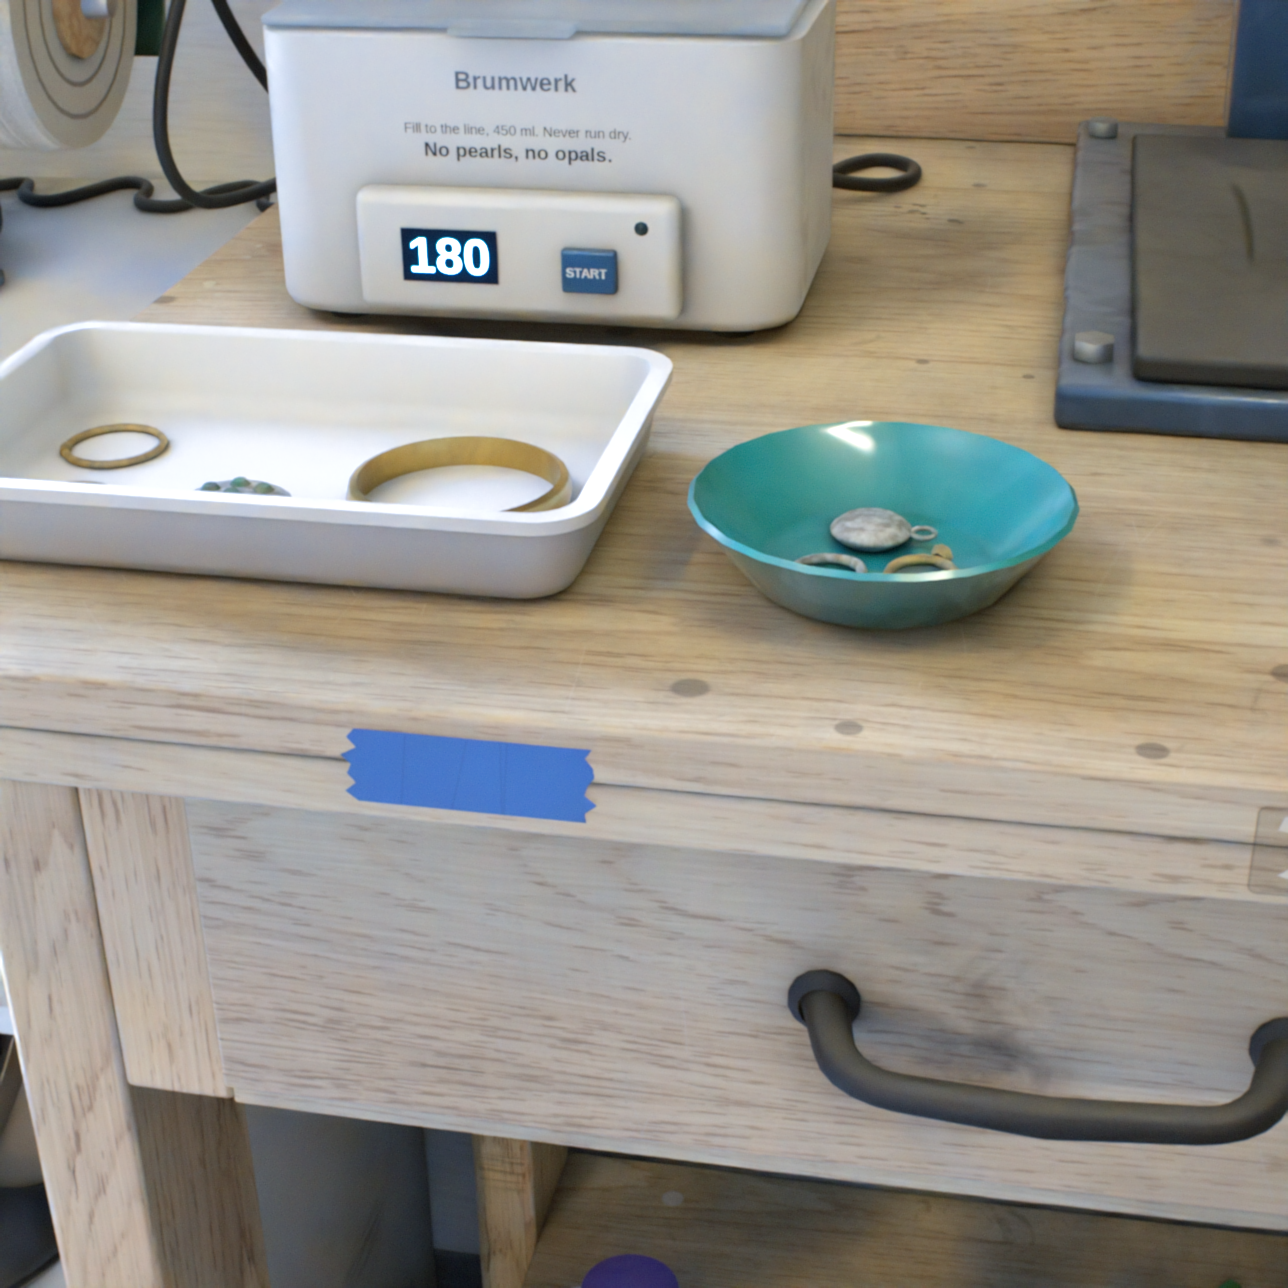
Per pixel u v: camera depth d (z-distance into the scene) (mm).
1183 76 1005
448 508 590
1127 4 995
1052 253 881
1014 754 527
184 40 1122
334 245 797
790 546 623
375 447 698
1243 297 750
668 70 740
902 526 620
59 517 617
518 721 548
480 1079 647
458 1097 652
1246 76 939
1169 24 996
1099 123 981
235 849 625
